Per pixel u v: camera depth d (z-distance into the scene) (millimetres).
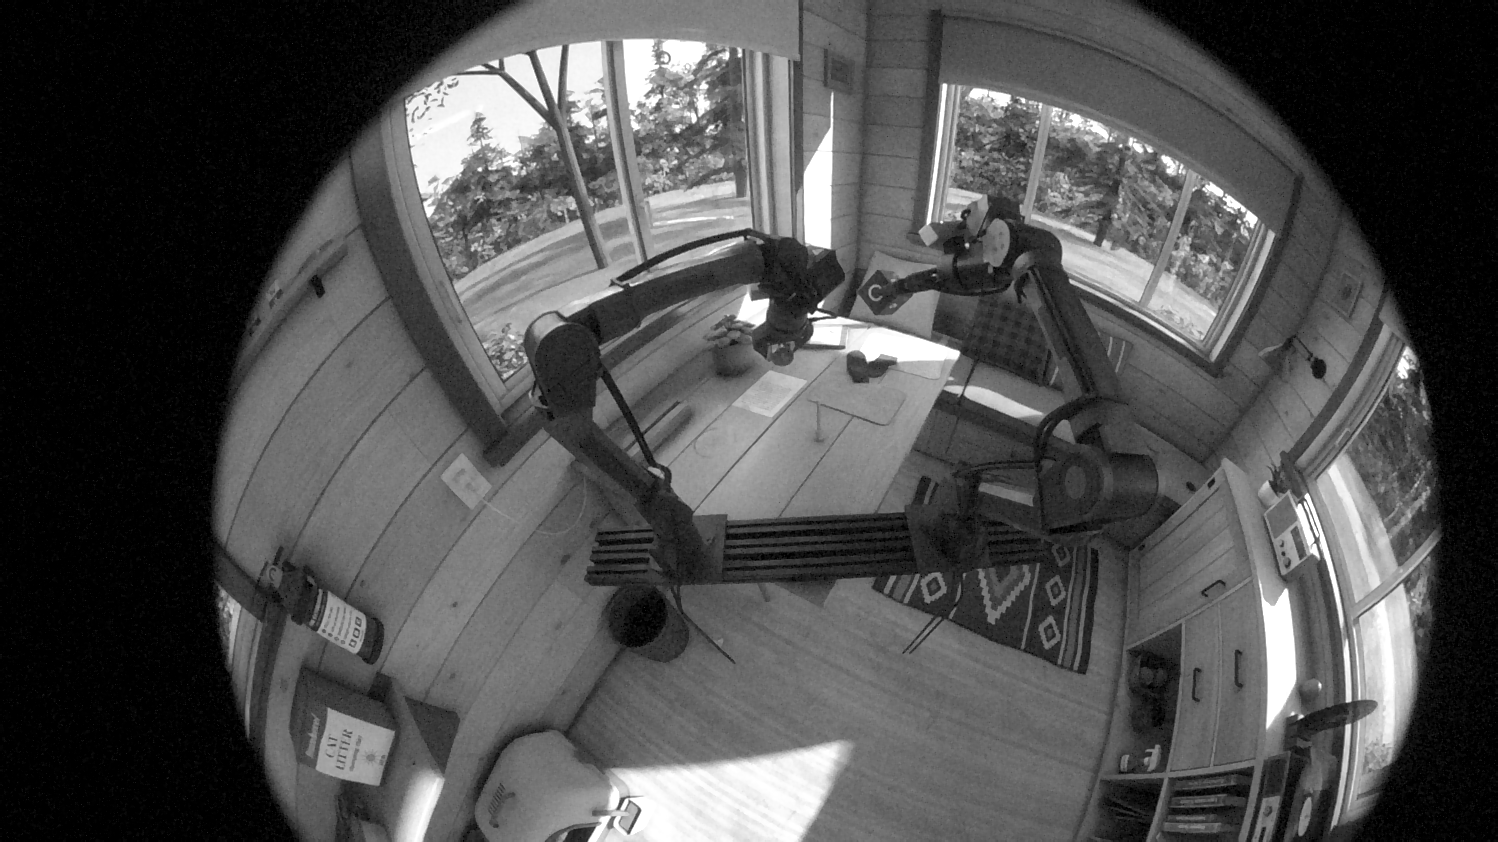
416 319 272
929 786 1008
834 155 993
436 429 413
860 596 1397
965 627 1320
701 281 307
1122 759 890
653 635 1283
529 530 723
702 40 264
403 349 280
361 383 221
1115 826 762
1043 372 1427
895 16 394
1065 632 1290
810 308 425
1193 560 913
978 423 1431
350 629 241
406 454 363
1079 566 1459
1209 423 1189
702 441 803
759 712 1152
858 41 543
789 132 746
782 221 1067
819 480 739
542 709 907
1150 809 684
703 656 1255
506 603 705
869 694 1192
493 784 596
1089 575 1429
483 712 664
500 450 548
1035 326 1359
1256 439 895
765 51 392
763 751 1078
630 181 557
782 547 618
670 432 816
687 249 314
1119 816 755
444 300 350
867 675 1230
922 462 1786
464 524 540
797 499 712
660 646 1080
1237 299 706
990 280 351
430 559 470
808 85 625
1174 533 1086
